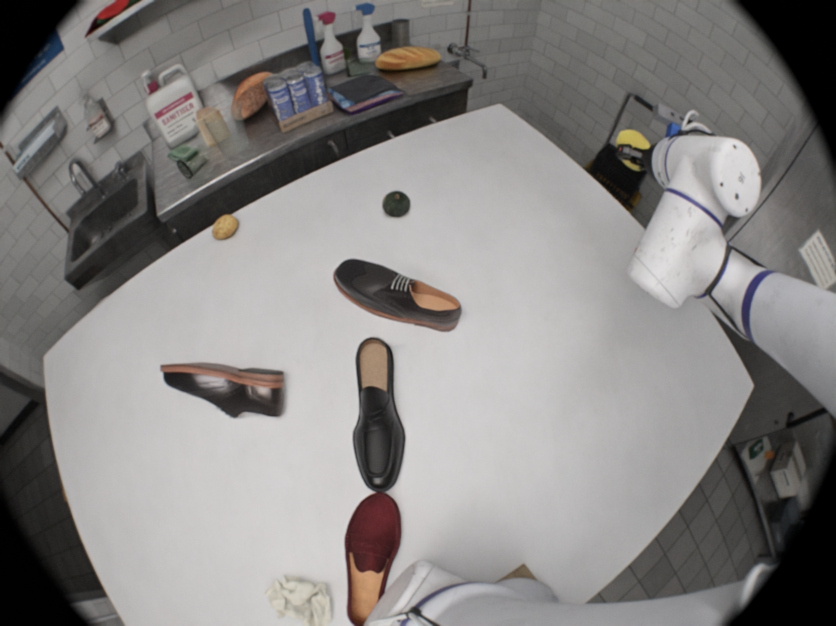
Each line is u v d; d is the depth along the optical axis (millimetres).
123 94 786
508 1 1314
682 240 340
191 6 685
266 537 553
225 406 622
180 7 659
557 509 574
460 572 528
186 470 602
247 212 899
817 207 335
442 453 633
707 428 614
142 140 1000
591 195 921
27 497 1027
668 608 68
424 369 706
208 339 735
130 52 670
